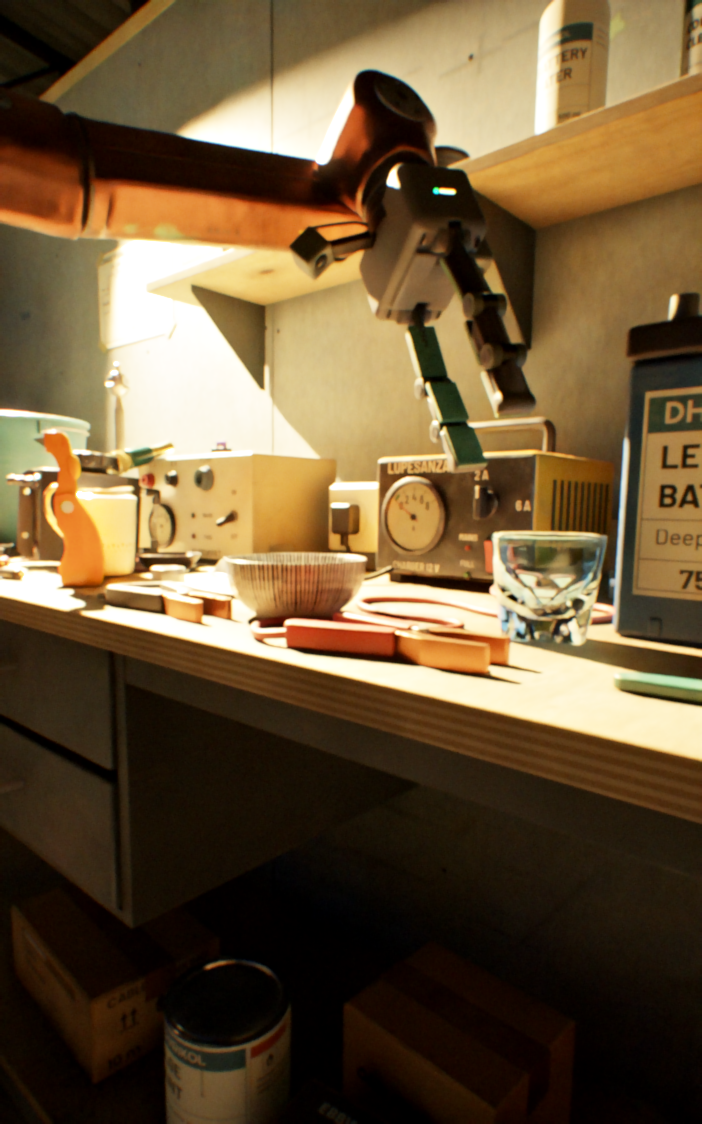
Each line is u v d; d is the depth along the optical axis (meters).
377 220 0.499
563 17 0.707
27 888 1.354
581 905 0.929
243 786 0.671
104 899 0.608
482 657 0.338
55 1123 0.842
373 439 1.099
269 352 1.243
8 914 1.268
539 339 0.897
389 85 0.517
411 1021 0.816
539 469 0.622
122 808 0.584
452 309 0.981
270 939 1.204
